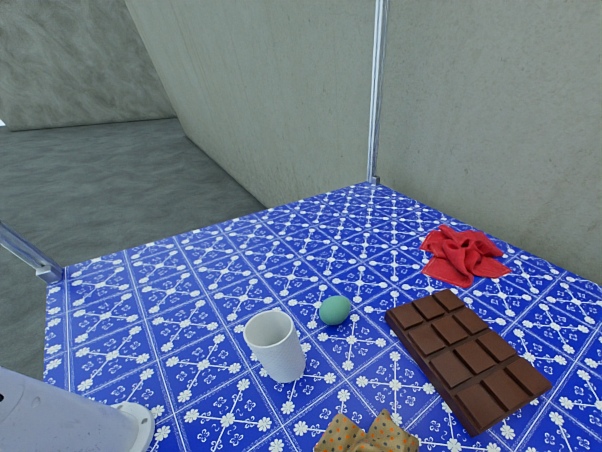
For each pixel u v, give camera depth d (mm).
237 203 2751
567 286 571
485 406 335
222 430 338
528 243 721
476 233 719
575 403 379
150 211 2566
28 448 215
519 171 653
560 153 571
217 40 1693
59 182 3003
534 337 465
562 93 523
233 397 370
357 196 881
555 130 559
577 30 469
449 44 641
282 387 383
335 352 430
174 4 1996
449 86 689
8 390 202
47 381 379
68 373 389
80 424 253
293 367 358
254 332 335
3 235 467
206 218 2498
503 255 651
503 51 565
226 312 486
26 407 211
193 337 443
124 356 412
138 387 376
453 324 433
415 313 449
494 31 561
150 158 3699
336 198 864
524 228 710
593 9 443
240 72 1649
